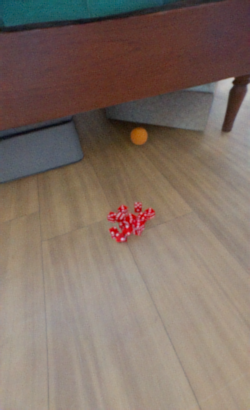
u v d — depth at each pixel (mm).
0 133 530
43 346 309
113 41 405
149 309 332
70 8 348
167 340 299
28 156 599
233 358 279
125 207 482
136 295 350
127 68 448
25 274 399
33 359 299
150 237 436
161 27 420
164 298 342
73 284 375
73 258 416
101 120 934
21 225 497
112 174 615
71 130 596
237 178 549
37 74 396
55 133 582
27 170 627
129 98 495
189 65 494
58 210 523
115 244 431
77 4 349
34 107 432
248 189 514
